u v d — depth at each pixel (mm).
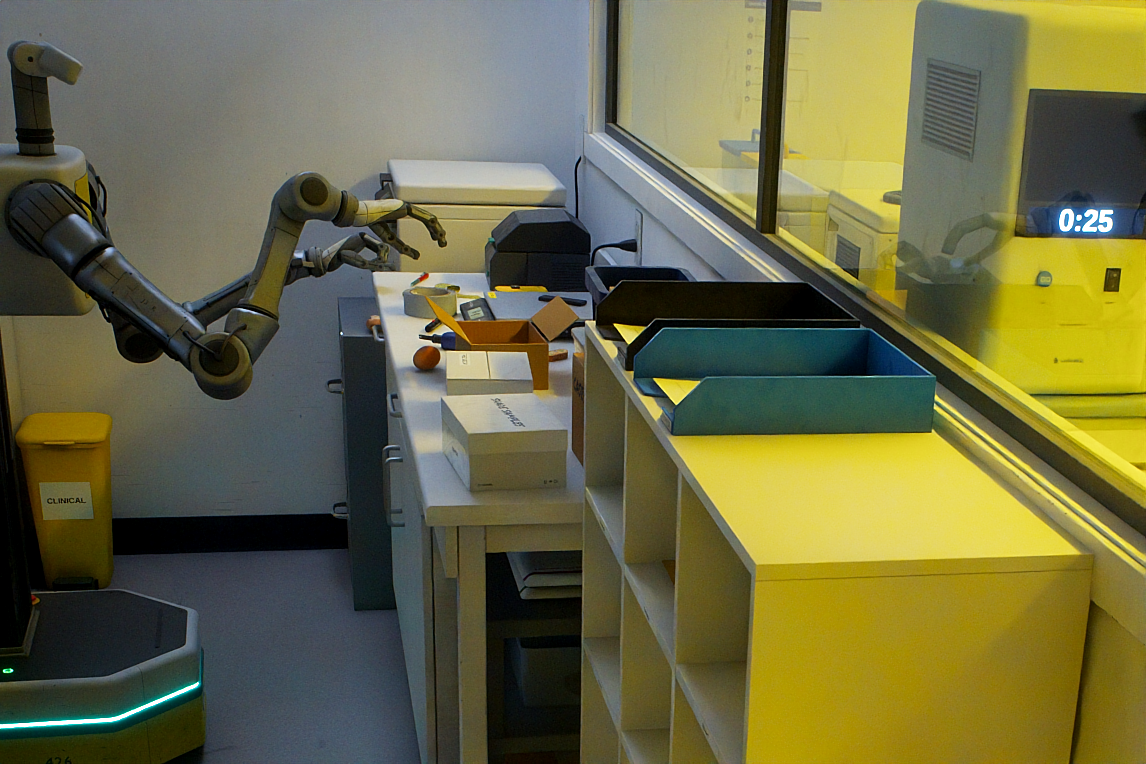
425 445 2871
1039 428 1909
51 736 3473
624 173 3979
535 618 2773
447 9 4531
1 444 3430
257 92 4493
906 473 1881
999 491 1840
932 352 2224
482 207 4285
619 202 4128
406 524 3670
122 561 4807
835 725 1672
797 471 1864
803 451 1936
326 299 4733
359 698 4077
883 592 1631
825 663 1644
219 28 4414
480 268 4339
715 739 1798
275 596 4635
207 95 4466
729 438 1967
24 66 3214
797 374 2232
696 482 1816
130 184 4500
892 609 1640
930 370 2213
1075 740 1765
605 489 2555
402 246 3326
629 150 4139
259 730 3890
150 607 3824
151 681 3557
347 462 4490
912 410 2024
